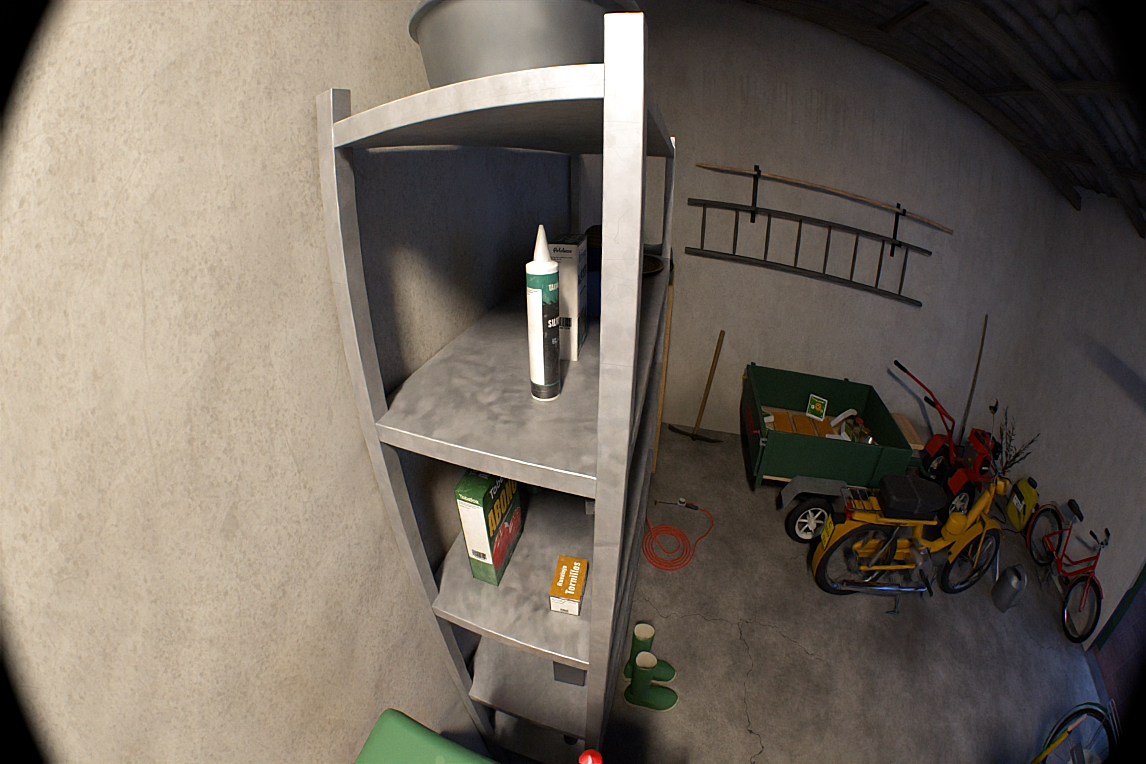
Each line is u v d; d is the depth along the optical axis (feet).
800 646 5.604
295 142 1.096
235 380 1.016
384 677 1.926
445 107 1.026
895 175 6.958
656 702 4.991
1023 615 3.909
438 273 2.287
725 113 7.970
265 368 1.155
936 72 4.600
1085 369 3.674
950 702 3.535
